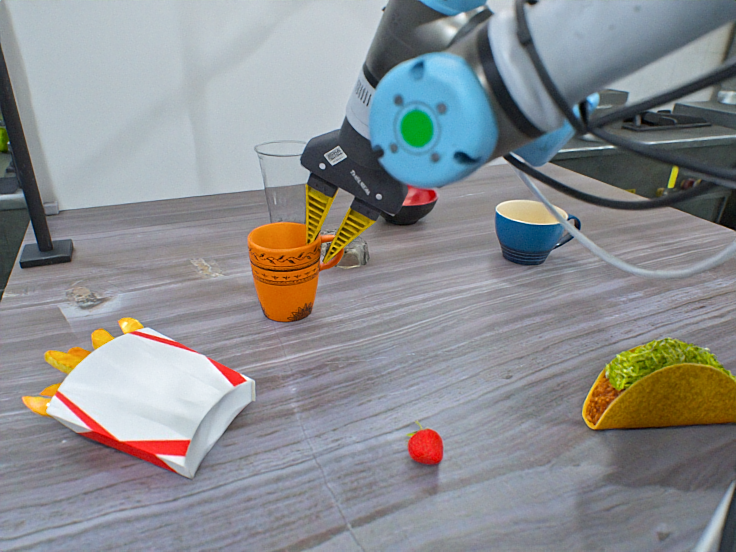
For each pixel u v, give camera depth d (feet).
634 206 0.962
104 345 1.496
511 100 0.787
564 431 1.480
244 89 3.080
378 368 1.721
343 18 3.137
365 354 1.789
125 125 2.910
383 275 2.323
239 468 1.337
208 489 1.277
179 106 2.979
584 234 2.804
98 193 2.998
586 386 1.661
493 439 1.447
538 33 0.755
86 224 2.781
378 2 3.180
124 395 1.364
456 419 1.514
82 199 2.978
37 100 2.702
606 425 1.461
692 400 1.446
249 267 2.365
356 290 2.194
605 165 5.417
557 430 1.483
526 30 0.731
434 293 2.185
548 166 4.028
